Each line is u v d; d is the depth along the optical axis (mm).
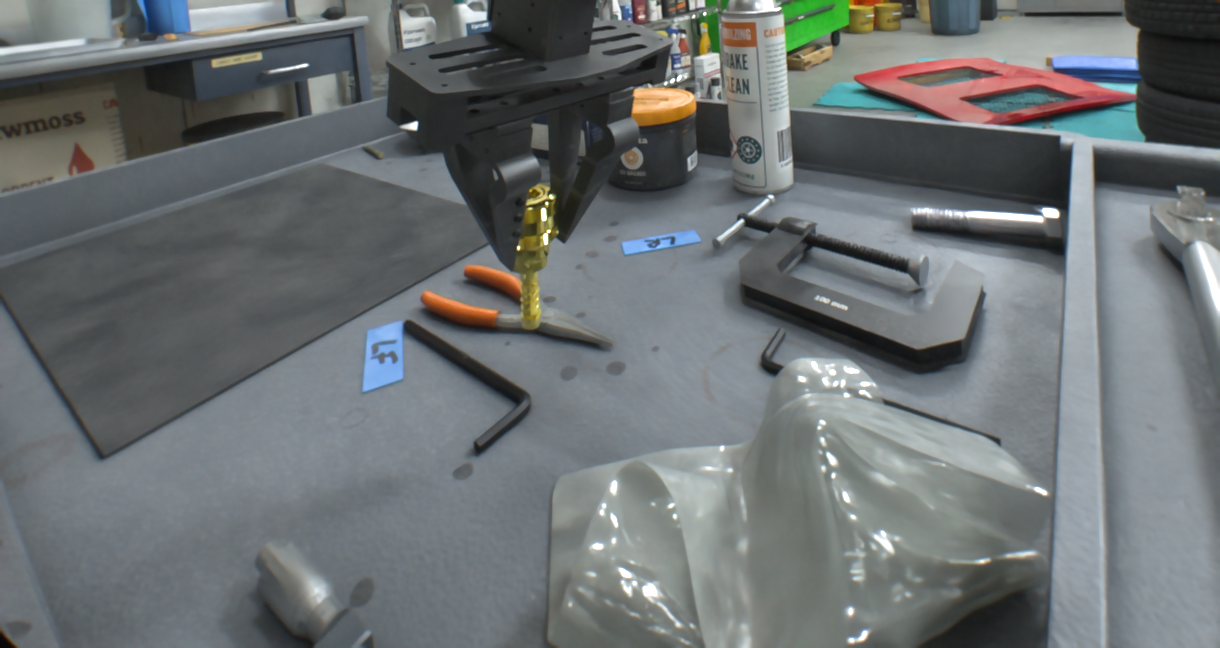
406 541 273
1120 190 487
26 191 629
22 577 201
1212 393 277
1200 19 1875
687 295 449
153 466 329
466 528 276
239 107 2252
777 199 606
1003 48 4987
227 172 772
